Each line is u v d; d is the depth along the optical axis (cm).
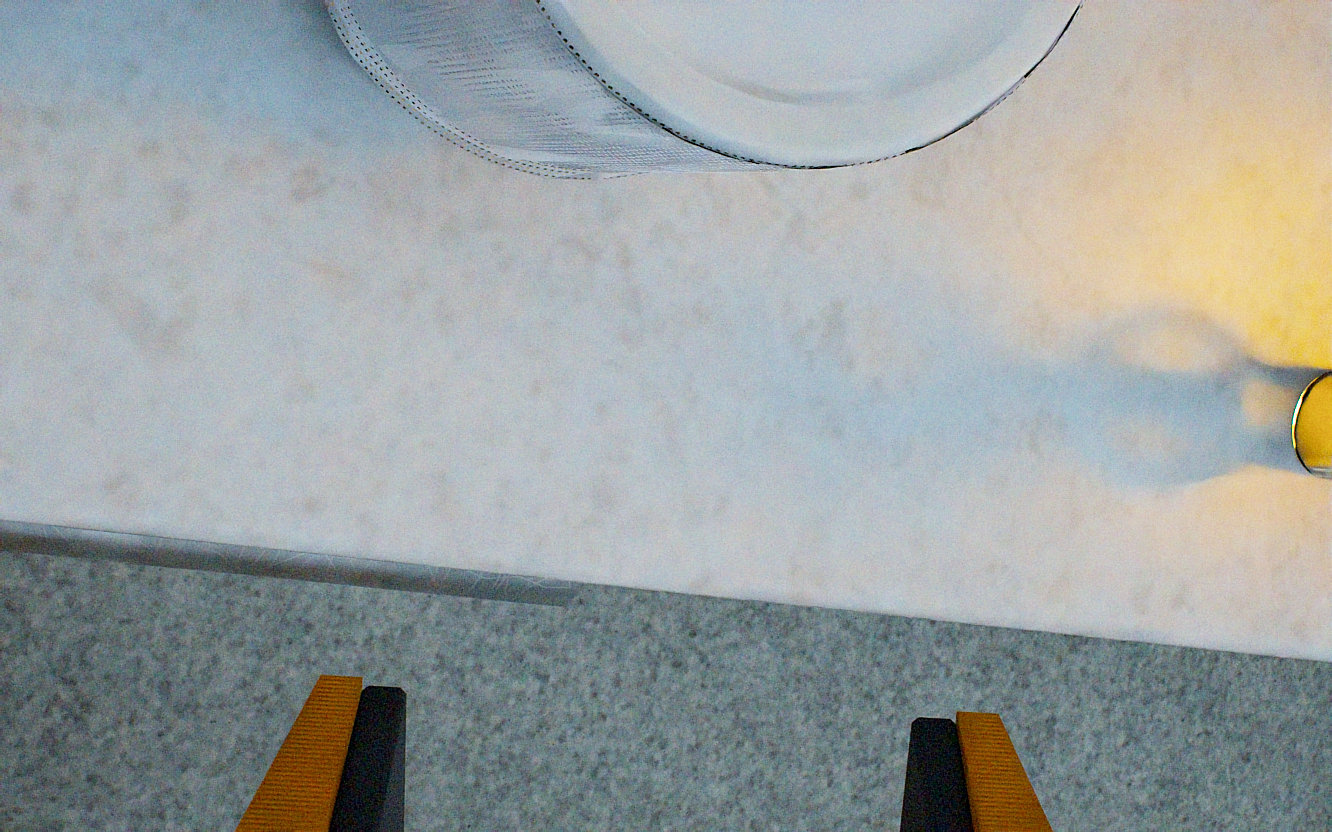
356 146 33.6
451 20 27.7
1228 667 168.2
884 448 38.4
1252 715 169.8
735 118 25.4
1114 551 40.9
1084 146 39.7
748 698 149.4
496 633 140.5
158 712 131.2
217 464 33.1
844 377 37.9
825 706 152.3
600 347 35.8
